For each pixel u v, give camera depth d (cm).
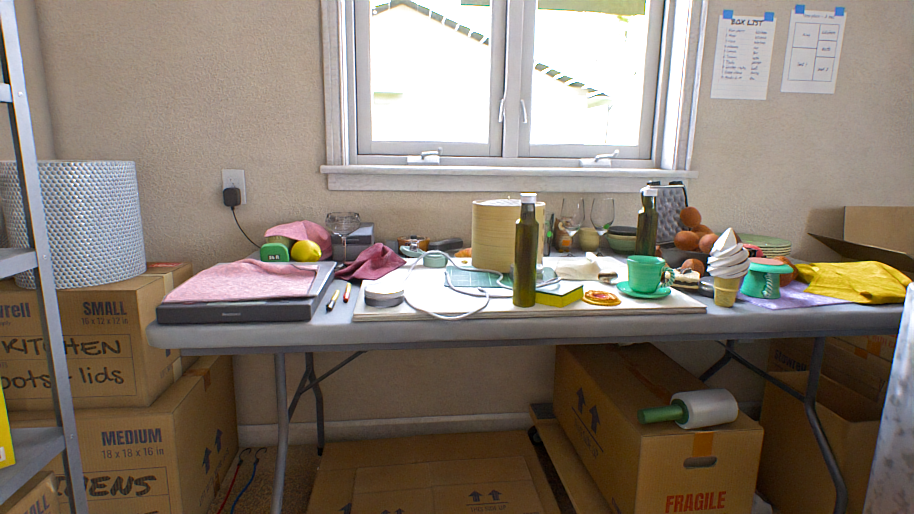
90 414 121.7
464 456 161.7
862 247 156.8
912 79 182.2
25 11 141.3
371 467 153.8
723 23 169.7
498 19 171.7
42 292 93.0
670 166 178.8
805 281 130.7
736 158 180.0
